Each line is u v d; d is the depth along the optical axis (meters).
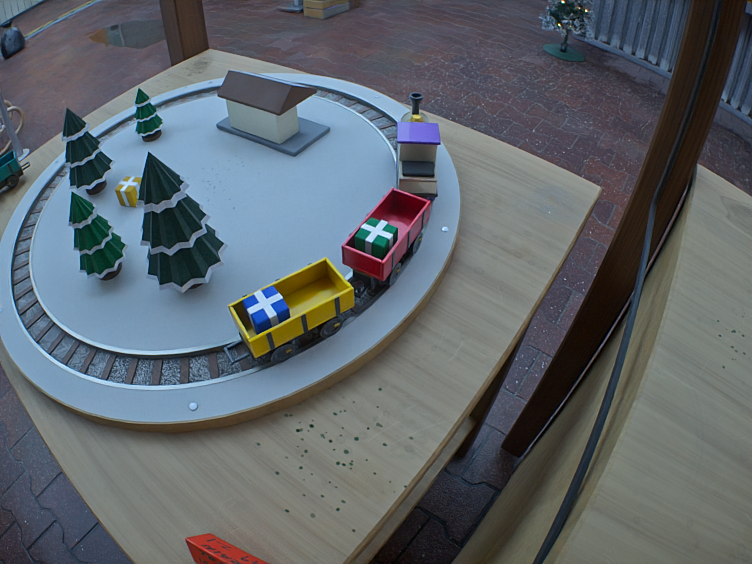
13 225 0.516
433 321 0.438
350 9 3.288
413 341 0.424
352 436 0.365
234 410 0.360
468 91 2.311
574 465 0.364
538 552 0.248
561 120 2.156
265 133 0.586
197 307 0.427
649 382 0.277
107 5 4.450
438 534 0.970
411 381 0.398
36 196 0.555
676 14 2.374
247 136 0.605
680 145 0.407
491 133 2.038
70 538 0.892
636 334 0.427
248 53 2.713
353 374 0.402
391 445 0.360
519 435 0.989
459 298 0.455
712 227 0.383
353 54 2.631
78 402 0.355
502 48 2.773
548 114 2.188
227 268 0.459
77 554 0.865
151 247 0.379
